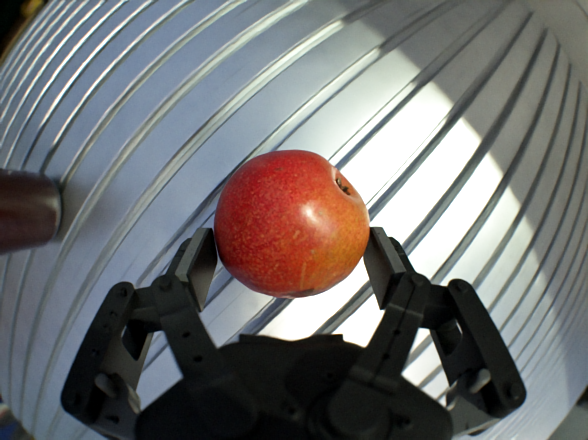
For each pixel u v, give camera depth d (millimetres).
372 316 178
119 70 154
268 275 105
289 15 162
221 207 113
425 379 193
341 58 166
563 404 238
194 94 161
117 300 77
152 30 158
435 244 179
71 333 162
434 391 188
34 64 142
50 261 158
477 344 62
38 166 152
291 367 63
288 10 170
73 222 159
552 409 231
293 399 55
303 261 101
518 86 191
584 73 198
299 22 163
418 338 182
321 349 68
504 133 179
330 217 101
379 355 59
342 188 112
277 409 52
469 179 178
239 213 104
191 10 155
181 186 164
